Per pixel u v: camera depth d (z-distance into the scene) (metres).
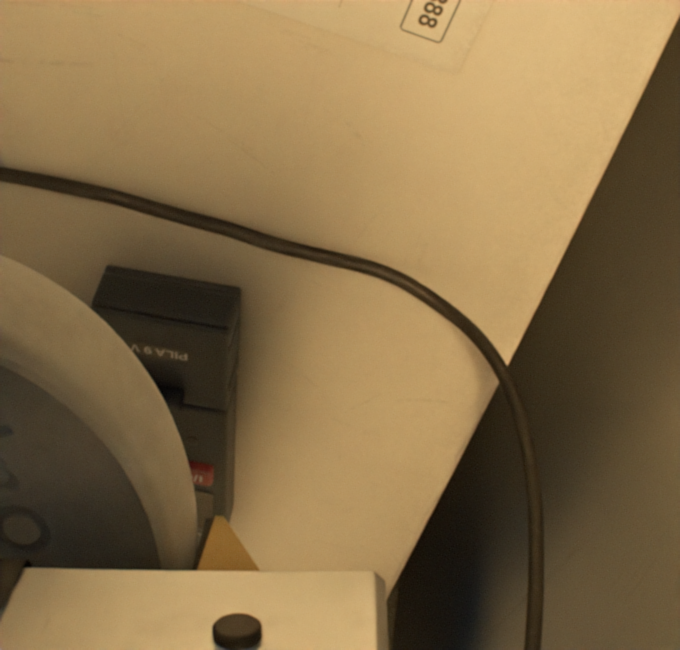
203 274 0.473
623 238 0.574
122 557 0.191
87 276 0.484
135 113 0.411
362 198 0.427
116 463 0.181
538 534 0.390
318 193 0.429
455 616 0.751
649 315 0.502
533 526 0.393
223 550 0.201
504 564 0.655
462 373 0.497
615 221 0.597
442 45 0.368
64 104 0.412
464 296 0.460
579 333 0.618
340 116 0.399
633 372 0.506
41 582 0.144
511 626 0.602
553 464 0.604
